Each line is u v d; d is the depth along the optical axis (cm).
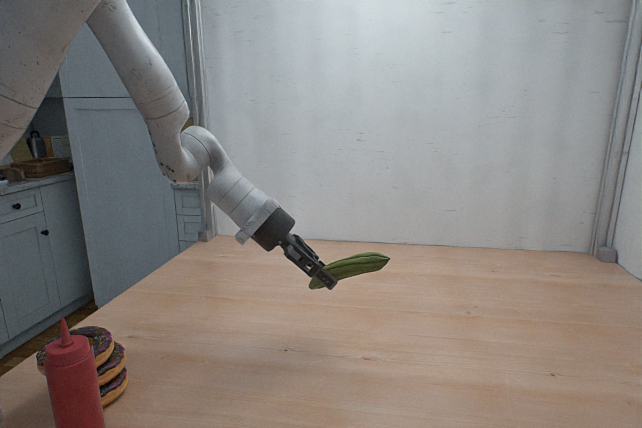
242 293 104.9
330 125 135.8
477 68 124.3
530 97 124.2
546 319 91.9
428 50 125.5
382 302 100.0
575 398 67.2
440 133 131.2
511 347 81.4
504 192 132.0
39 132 309.0
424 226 139.3
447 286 108.6
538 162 128.4
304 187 142.7
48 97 281.4
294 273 117.2
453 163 132.7
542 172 128.7
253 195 71.9
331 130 136.2
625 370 74.2
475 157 130.8
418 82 128.1
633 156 118.0
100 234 253.4
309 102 135.3
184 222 241.9
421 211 138.1
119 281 259.9
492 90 125.4
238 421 62.6
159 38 217.3
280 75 134.1
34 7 47.2
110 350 65.9
